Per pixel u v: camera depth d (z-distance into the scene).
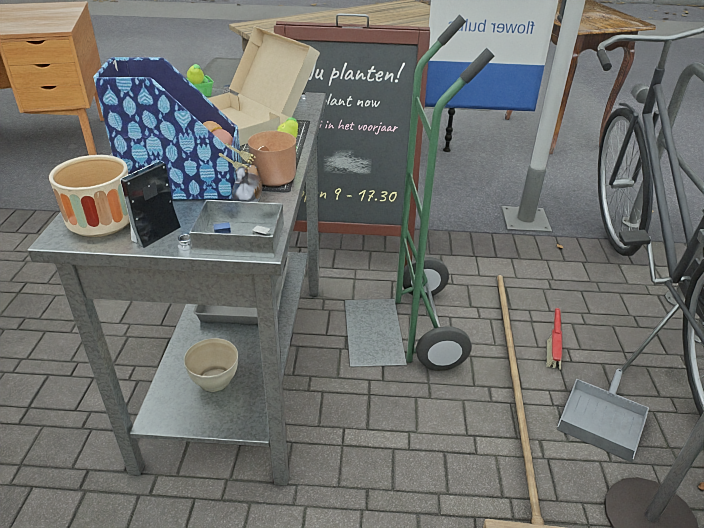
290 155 1.463
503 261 2.742
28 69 3.097
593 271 2.694
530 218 2.985
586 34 3.239
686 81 2.568
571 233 2.943
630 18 3.368
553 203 3.177
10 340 2.260
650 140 2.283
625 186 2.664
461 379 2.149
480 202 3.169
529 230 2.948
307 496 1.762
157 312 2.407
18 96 3.167
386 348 2.260
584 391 2.105
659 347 2.303
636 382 2.155
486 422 1.994
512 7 2.438
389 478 1.816
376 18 3.233
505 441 1.935
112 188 1.255
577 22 2.428
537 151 2.785
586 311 2.468
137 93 1.280
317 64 2.327
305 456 1.874
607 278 2.655
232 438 1.681
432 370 2.183
